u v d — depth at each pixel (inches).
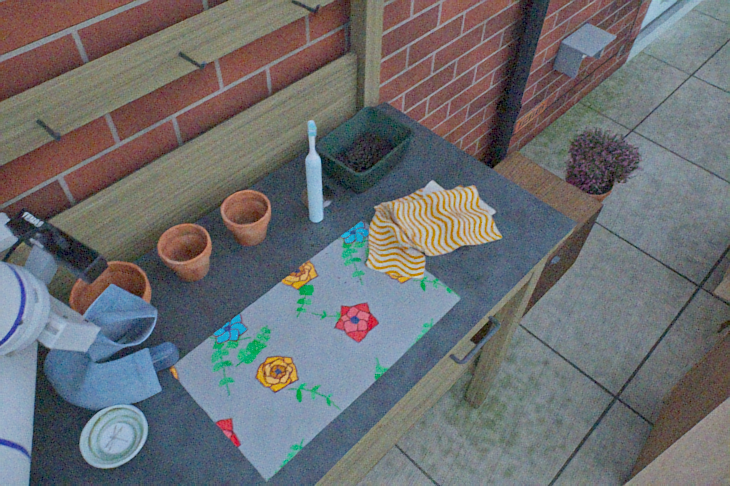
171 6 38.04
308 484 34.57
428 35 61.69
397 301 42.61
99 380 34.07
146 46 35.87
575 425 72.35
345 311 41.95
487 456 69.65
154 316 32.17
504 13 70.99
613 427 72.28
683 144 105.16
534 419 72.65
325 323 41.30
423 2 57.75
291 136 51.05
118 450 35.14
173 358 38.33
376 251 44.88
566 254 78.07
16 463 26.23
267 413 37.13
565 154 102.57
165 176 43.02
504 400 74.07
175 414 36.95
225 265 44.18
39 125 33.74
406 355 39.98
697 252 89.90
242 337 40.42
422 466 68.71
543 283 77.84
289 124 49.94
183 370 38.77
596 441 71.14
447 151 52.66
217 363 39.16
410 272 44.18
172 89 41.80
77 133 38.30
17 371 28.51
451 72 69.73
